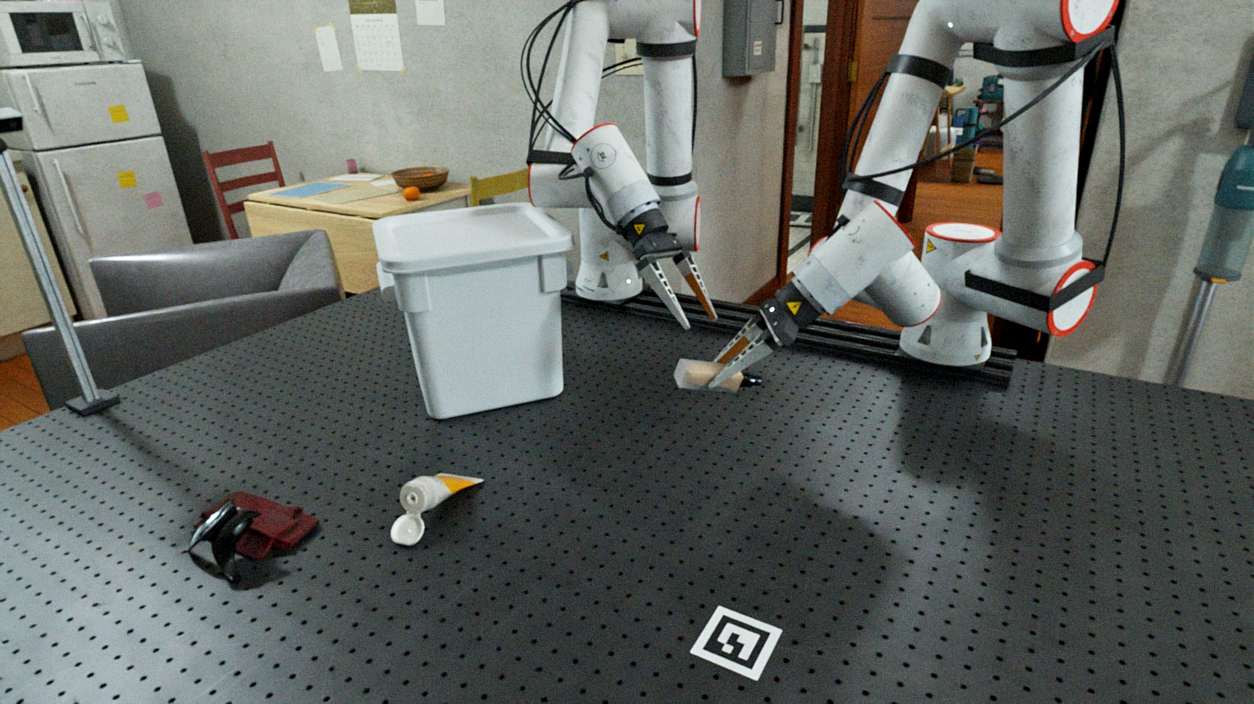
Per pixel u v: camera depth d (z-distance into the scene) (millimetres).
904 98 978
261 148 3297
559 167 1144
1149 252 1829
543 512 904
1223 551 798
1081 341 1989
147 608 768
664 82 1325
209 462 1034
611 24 1284
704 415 1118
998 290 1075
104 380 1679
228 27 3404
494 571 807
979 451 1001
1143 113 1730
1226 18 1589
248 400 1210
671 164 1402
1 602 781
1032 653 679
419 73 2887
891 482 940
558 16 2464
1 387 2999
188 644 720
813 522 870
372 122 3131
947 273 1152
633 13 1263
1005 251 1038
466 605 760
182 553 850
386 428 1110
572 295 1568
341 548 851
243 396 1224
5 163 1042
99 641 726
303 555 841
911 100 975
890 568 792
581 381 1239
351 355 1370
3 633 739
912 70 971
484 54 2685
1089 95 2652
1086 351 1992
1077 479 933
